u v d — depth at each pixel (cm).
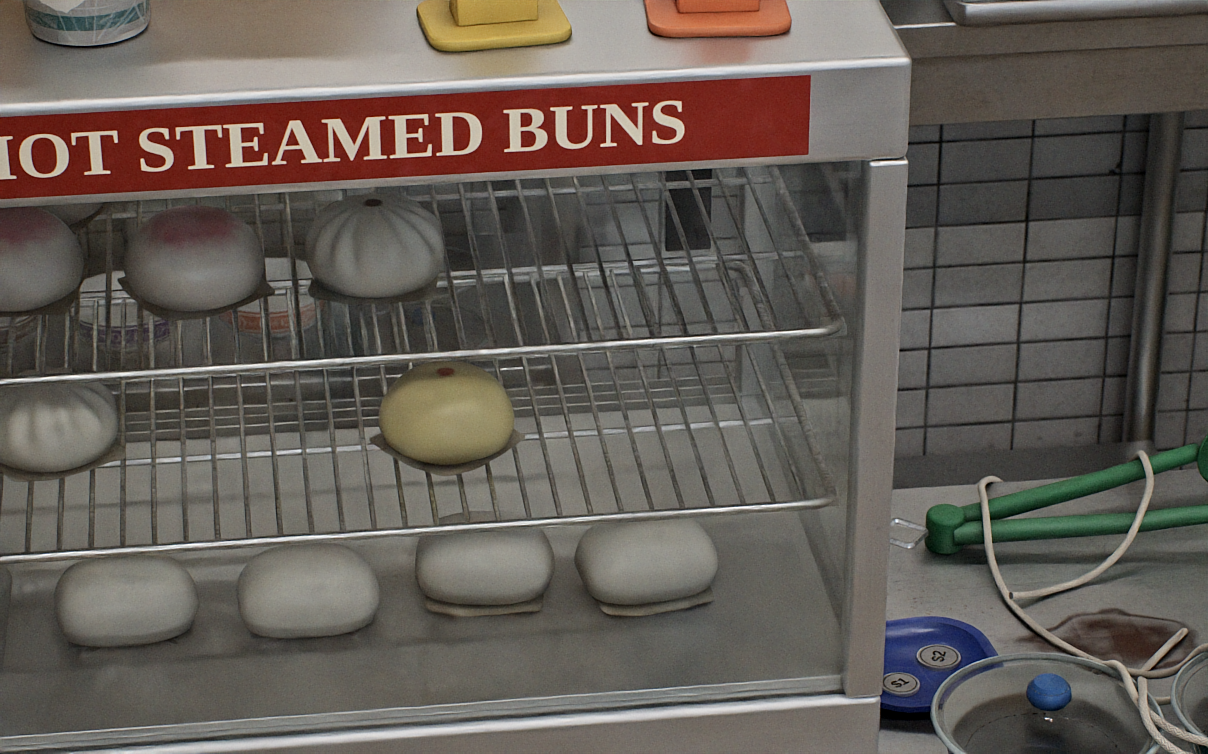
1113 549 202.2
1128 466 206.1
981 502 202.3
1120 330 352.6
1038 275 347.9
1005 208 343.4
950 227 343.6
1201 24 289.3
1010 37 287.5
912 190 340.9
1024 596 196.2
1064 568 200.2
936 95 291.5
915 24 285.8
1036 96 292.9
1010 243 345.5
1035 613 195.6
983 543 201.3
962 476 341.7
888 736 184.0
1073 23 287.6
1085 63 291.9
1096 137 340.7
